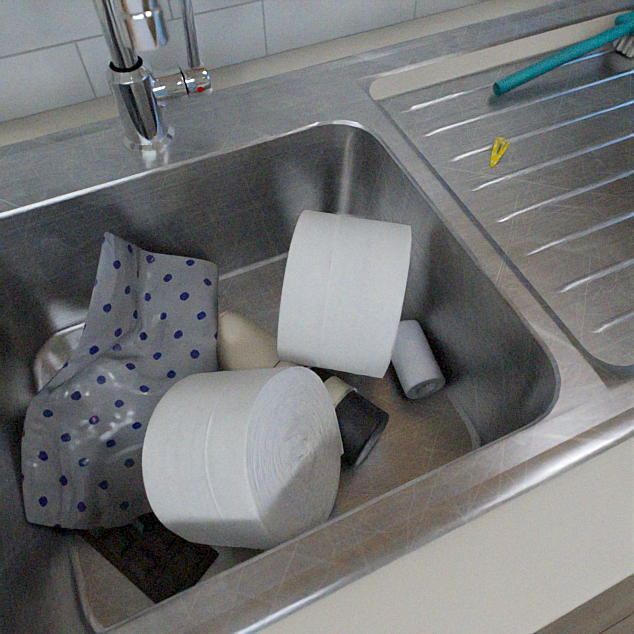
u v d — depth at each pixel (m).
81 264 0.585
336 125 0.591
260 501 0.397
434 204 0.522
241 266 0.691
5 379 0.531
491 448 0.390
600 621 1.142
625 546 0.358
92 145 0.561
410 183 0.545
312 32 0.657
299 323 0.468
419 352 0.580
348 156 0.619
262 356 0.552
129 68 0.493
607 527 0.364
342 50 0.664
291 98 0.608
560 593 0.342
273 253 0.700
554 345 0.438
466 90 0.625
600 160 0.568
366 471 0.556
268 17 0.620
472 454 0.389
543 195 0.539
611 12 0.718
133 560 0.500
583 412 0.406
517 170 0.554
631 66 0.660
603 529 0.363
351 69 0.639
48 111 0.594
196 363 0.540
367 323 0.460
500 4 0.727
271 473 0.412
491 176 0.552
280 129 0.578
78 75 0.579
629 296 0.473
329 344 0.476
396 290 0.453
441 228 0.519
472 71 0.644
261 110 0.595
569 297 0.471
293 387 0.453
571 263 0.492
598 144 0.577
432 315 0.589
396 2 0.675
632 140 0.586
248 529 0.404
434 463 0.561
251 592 0.338
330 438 0.498
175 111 0.593
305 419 0.464
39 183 0.530
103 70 0.586
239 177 0.591
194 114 0.590
